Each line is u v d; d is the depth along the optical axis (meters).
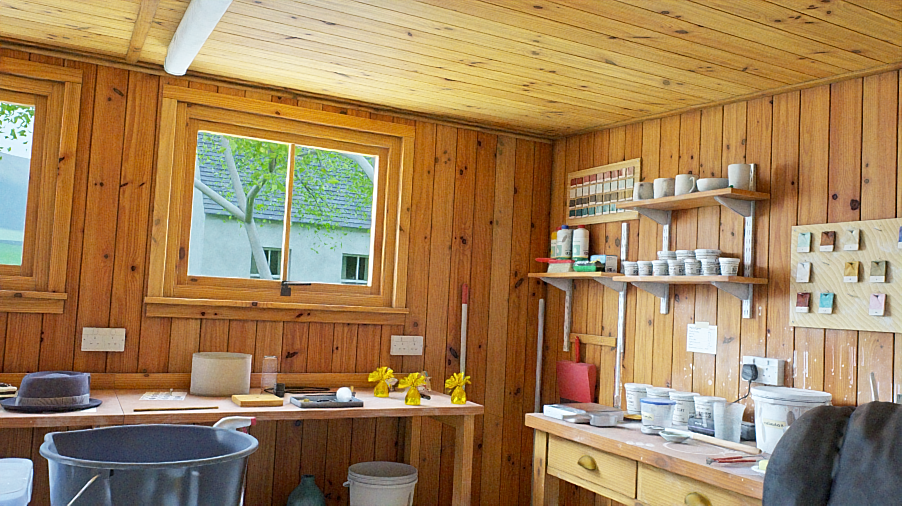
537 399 3.520
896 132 2.225
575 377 3.445
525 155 3.757
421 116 3.483
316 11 2.137
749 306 2.640
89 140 2.829
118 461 1.230
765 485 1.216
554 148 3.827
